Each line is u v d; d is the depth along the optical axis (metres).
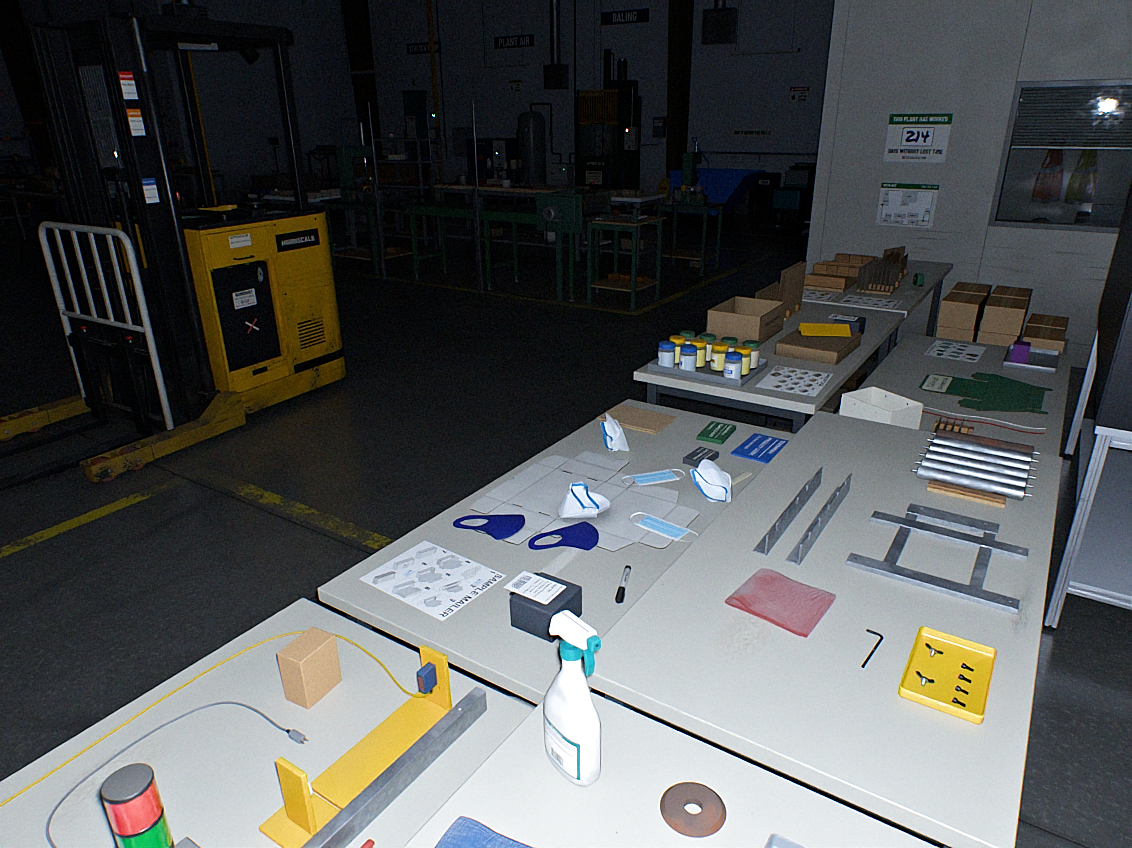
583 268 9.608
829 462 2.151
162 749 1.327
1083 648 2.764
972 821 1.063
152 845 0.927
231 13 18.326
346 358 6.148
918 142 5.841
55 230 4.419
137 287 4.173
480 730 1.361
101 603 3.078
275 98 19.748
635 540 1.955
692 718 1.254
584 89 16.225
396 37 18.496
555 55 16.089
